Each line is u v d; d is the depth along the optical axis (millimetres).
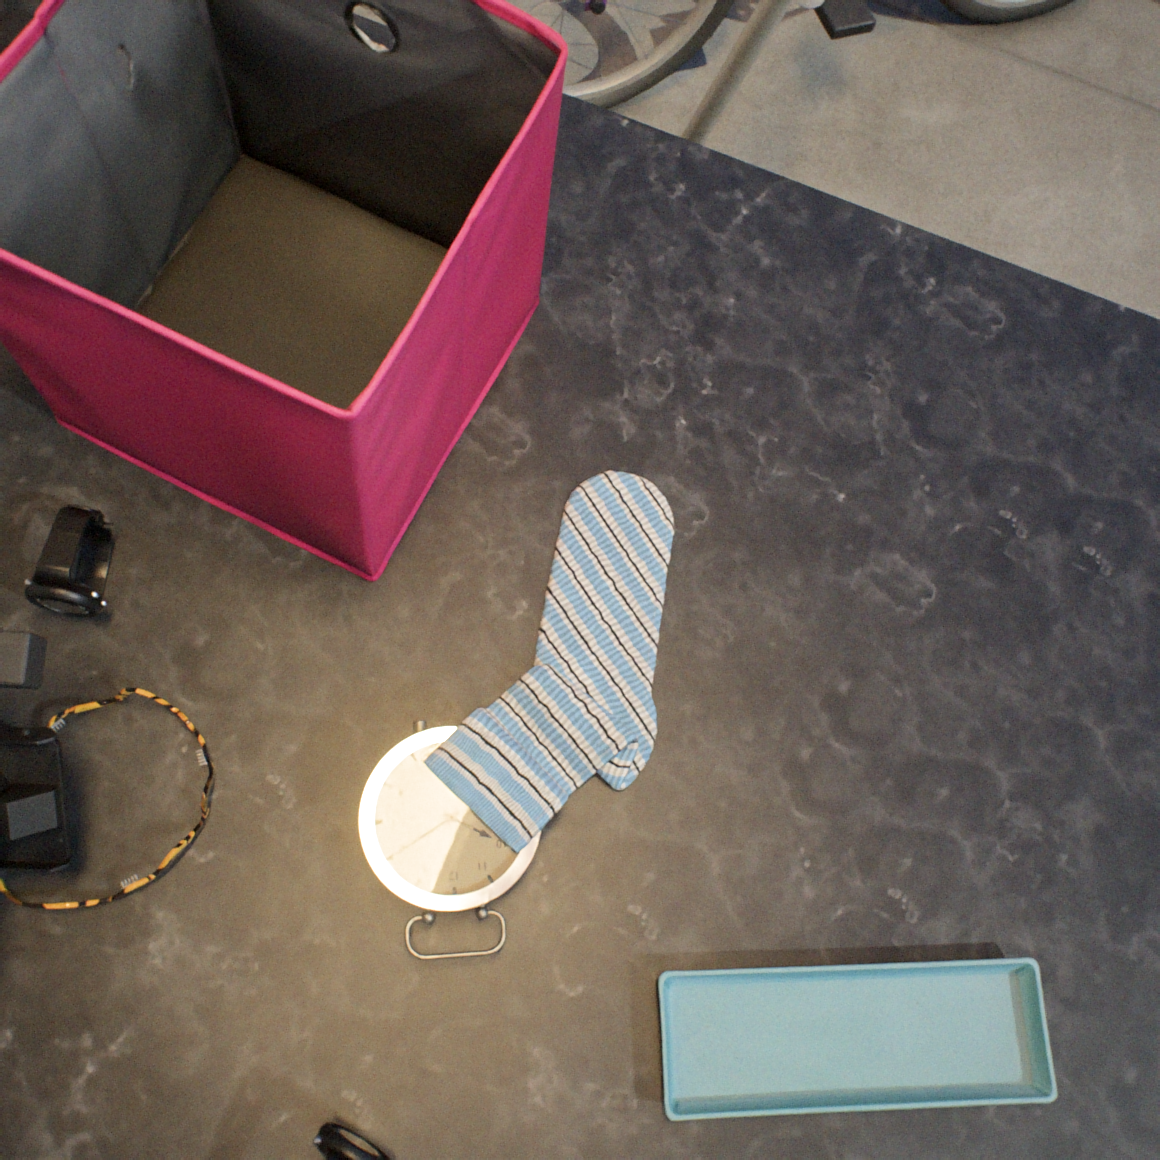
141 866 798
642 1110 781
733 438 937
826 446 942
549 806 773
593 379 941
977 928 838
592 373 942
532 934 808
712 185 1007
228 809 815
